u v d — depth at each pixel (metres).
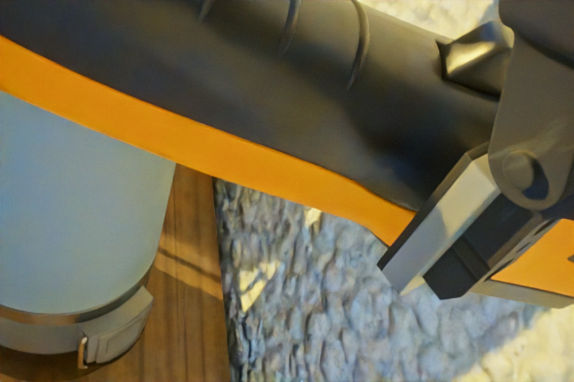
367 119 0.130
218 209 0.423
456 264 0.125
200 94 0.121
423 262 0.125
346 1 0.133
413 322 0.274
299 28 0.123
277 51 0.121
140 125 0.127
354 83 0.127
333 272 0.320
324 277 0.325
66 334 0.285
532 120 0.096
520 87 0.096
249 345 0.379
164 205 0.276
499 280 0.163
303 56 0.123
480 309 0.246
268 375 0.360
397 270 0.131
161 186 0.259
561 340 0.217
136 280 0.288
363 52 0.128
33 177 0.223
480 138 0.138
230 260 0.405
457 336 0.254
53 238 0.243
